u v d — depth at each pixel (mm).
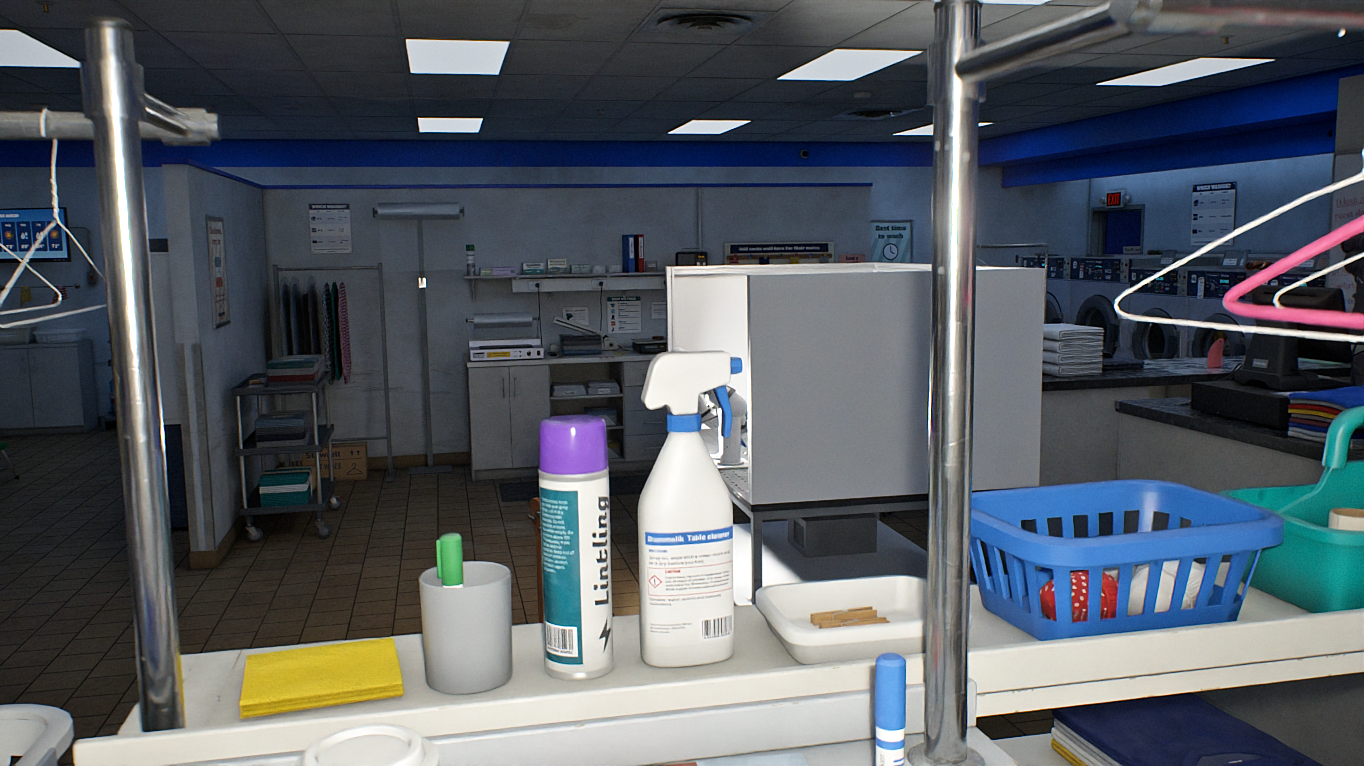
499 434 8111
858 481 4180
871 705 876
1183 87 8269
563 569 998
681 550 1021
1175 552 1041
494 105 8682
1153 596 1072
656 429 8366
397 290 8513
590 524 996
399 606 5327
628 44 6127
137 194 813
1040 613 1071
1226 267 8582
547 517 1001
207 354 6061
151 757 819
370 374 8546
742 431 5030
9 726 1351
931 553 820
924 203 12618
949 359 792
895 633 1030
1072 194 13008
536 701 878
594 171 11761
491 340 8301
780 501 4128
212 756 828
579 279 8546
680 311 5697
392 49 6166
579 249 8779
